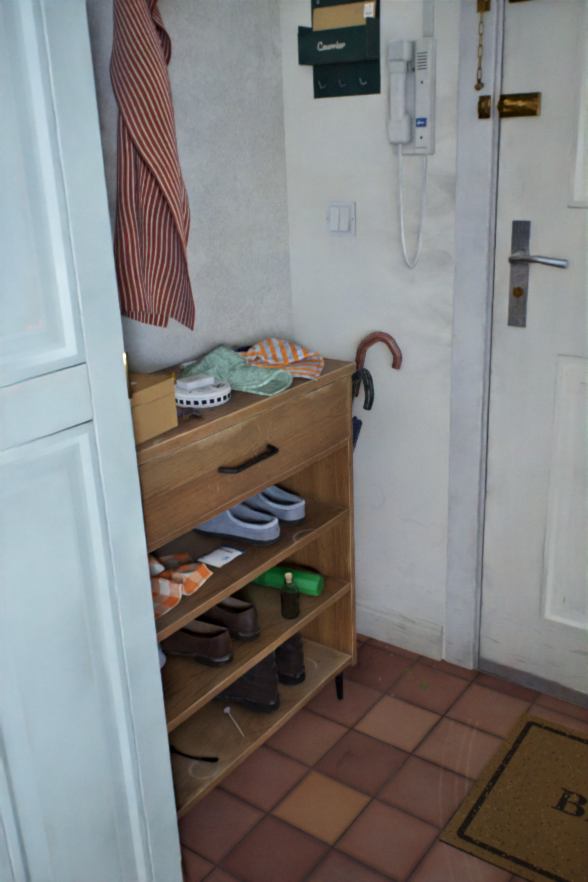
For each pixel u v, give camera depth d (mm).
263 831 1702
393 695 2094
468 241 1832
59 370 977
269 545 1753
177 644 1706
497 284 1840
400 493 2159
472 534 2051
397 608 2279
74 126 934
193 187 1822
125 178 1579
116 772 1179
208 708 1873
